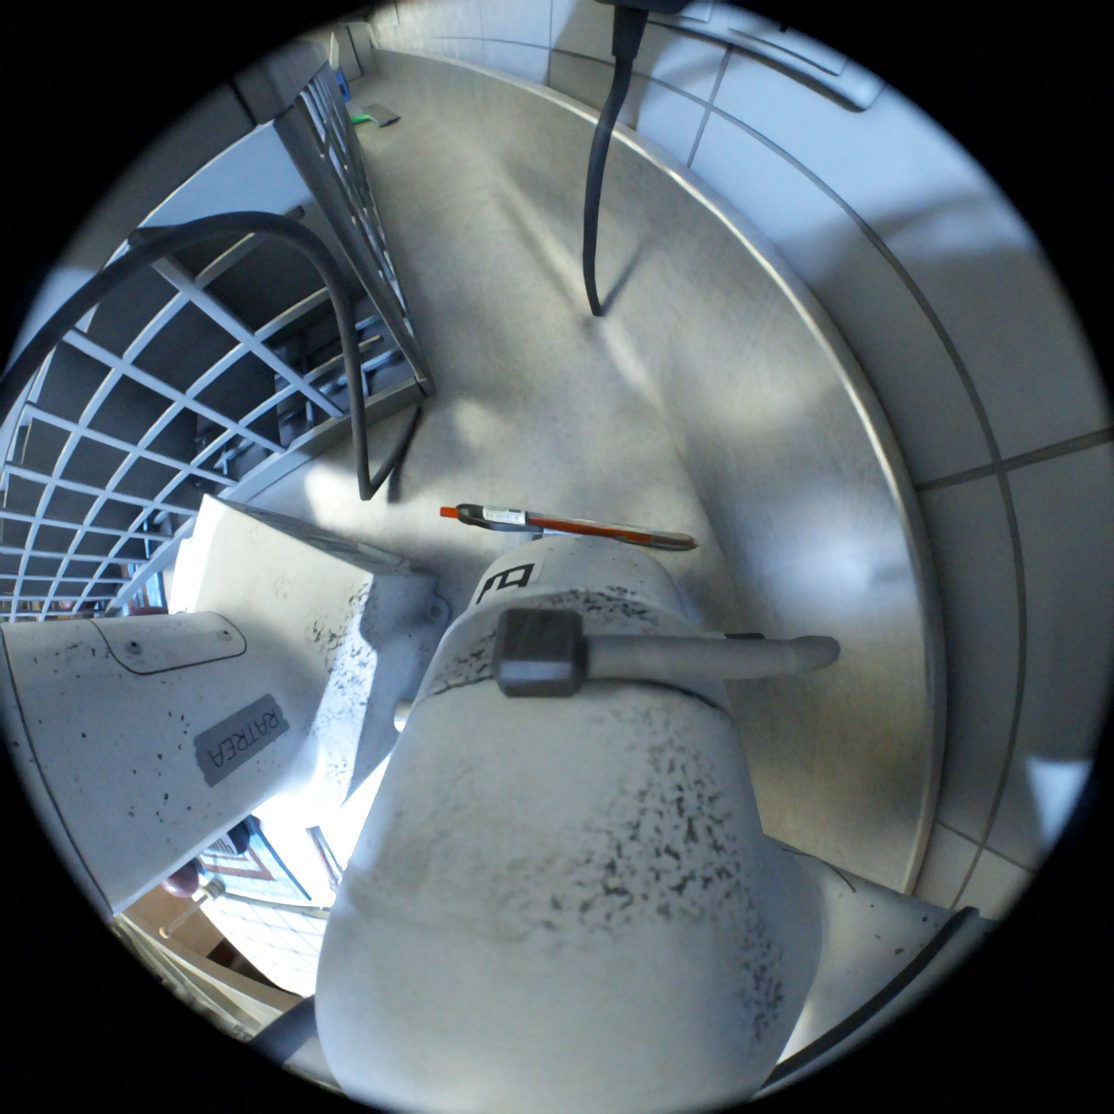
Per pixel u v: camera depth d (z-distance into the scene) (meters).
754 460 0.128
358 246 0.078
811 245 0.061
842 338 0.070
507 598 0.072
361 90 0.249
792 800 0.173
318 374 0.125
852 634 0.101
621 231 0.124
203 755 0.052
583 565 0.100
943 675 0.064
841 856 0.114
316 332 0.189
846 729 0.112
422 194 0.202
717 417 0.140
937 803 0.063
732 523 0.164
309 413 0.177
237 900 0.143
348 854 0.165
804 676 0.139
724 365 0.118
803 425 0.094
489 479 0.185
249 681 0.081
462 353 0.190
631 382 0.191
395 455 0.177
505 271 0.195
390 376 0.188
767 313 0.083
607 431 0.189
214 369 0.084
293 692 0.098
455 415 0.187
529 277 0.195
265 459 0.162
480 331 0.191
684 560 0.185
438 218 0.199
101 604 0.162
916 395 0.057
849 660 0.105
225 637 0.082
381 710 0.118
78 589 0.114
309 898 0.156
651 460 0.188
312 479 0.182
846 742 0.112
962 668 0.059
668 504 0.187
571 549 0.109
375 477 0.172
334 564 0.105
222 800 0.053
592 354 0.192
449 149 0.210
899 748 0.078
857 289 0.057
